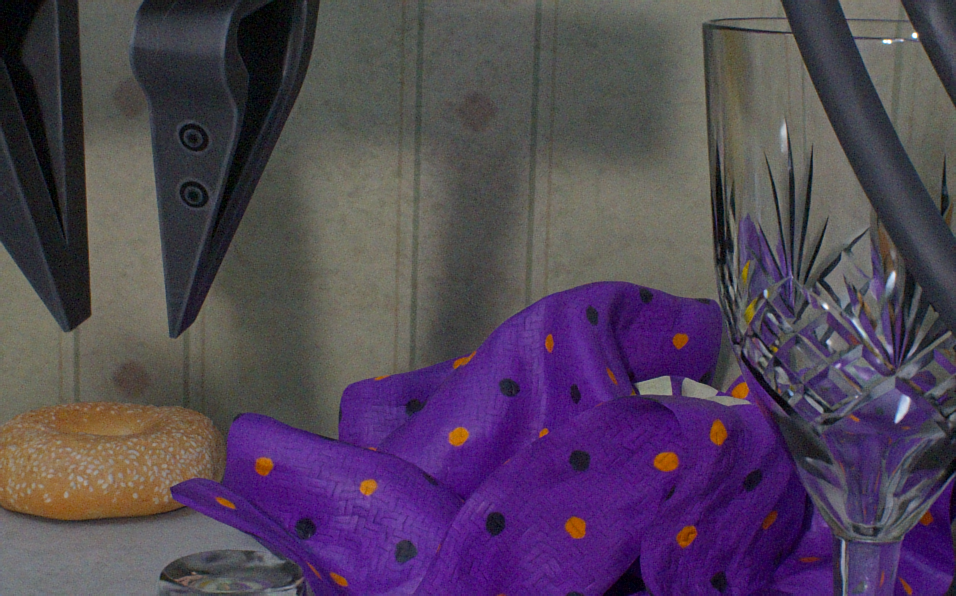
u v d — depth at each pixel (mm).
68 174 422
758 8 716
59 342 765
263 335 757
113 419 717
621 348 685
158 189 395
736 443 532
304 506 603
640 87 725
